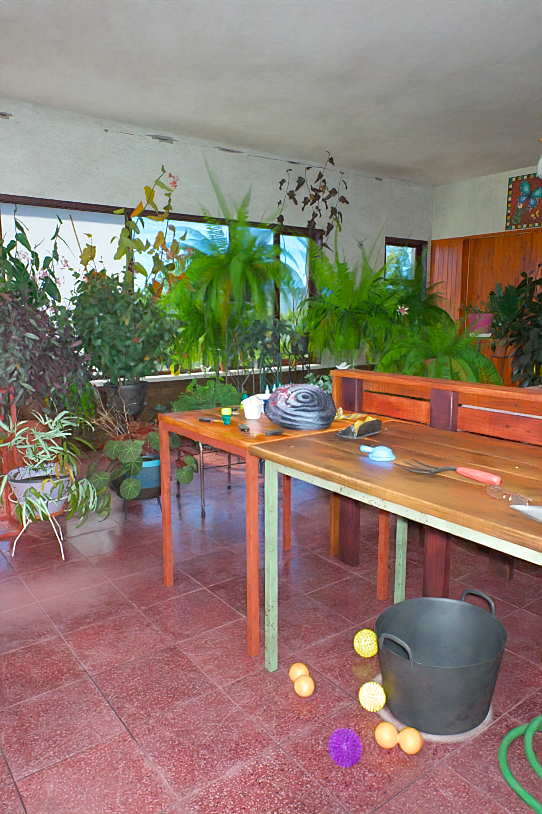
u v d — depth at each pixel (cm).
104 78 383.4
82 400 357.1
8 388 288.0
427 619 190.1
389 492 137.5
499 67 366.9
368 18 305.2
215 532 309.0
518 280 654.9
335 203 625.3
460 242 693.8
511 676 187.0
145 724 165.5
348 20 307.3
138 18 304.9
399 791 142.6
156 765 150.6
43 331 306.0
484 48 340.3
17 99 420.7
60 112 443.8
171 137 503.1
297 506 349.9
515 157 582.5
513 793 141.7
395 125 481.4
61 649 202.3
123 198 484.9
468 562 271.8
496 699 176.0
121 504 354.0
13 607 231.0
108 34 322.5
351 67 366.6
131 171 486.2
